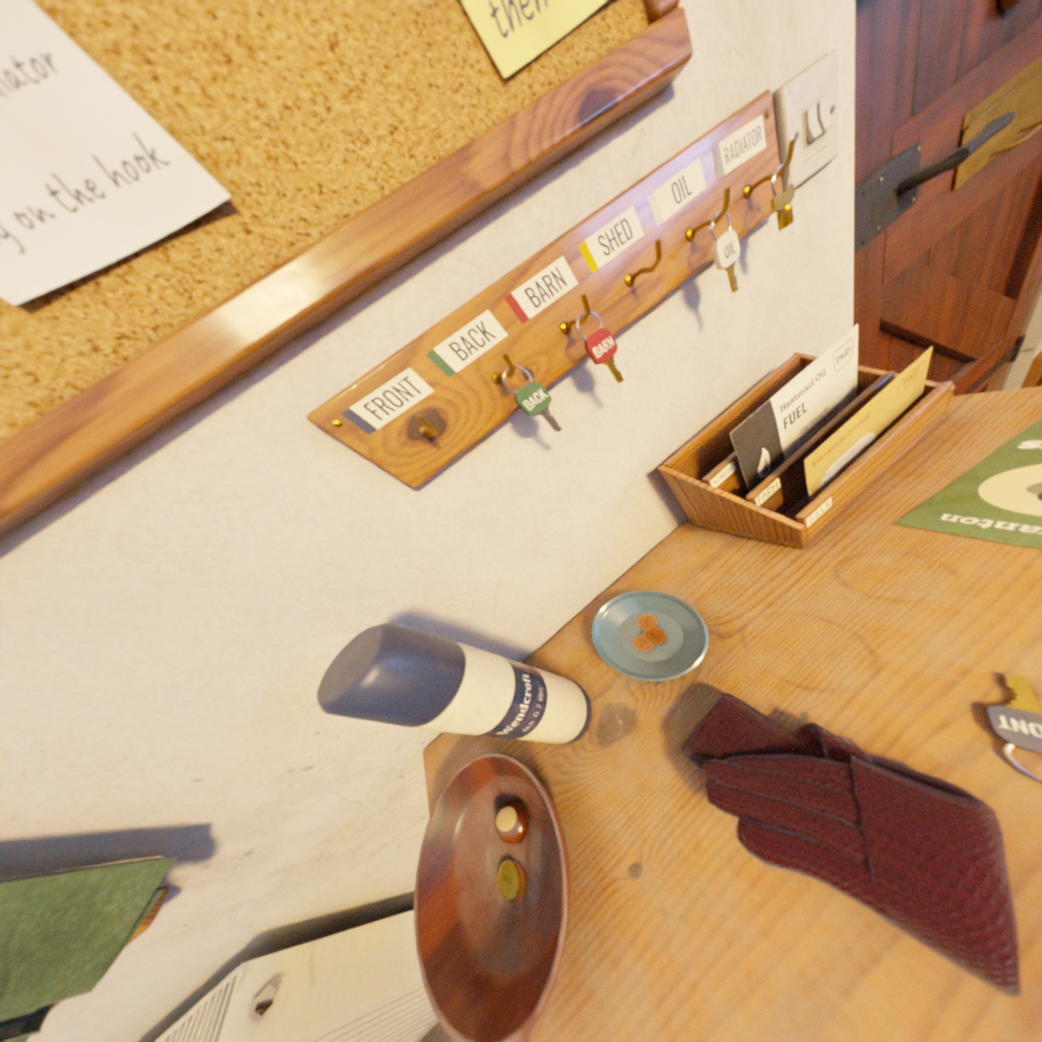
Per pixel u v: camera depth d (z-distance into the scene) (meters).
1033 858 0.139
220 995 0.355
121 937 0.226
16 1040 0.204
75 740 0.223
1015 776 0.156
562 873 0.194
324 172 0.158
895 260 0.458
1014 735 0.163
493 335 0.221
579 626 0.399
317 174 0.158
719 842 0.195
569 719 0.272
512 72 0.171
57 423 0.149
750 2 0.219
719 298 0.313
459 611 0.332
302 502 0.225
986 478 0.263
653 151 0.231
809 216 0.320
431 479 0.259
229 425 0.190
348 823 0.395
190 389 0.164
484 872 0.247
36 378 0.146
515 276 0.212
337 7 0.140
